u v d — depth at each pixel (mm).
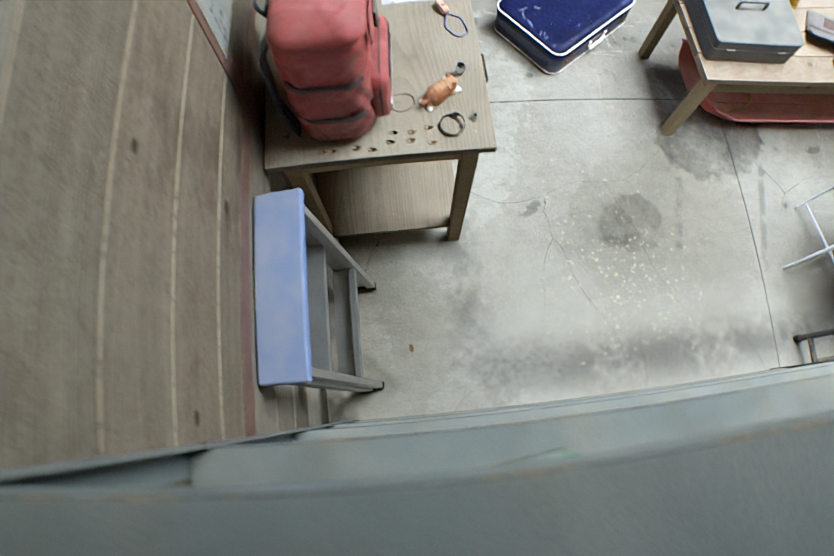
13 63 370
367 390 1778
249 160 1107
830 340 1918
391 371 1912
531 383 1899
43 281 407
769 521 168
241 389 942
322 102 1042
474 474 182
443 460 521
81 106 471
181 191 735
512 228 2021
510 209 2037
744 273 1981
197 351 754
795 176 2075
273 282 1073
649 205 2041
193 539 169
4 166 360
